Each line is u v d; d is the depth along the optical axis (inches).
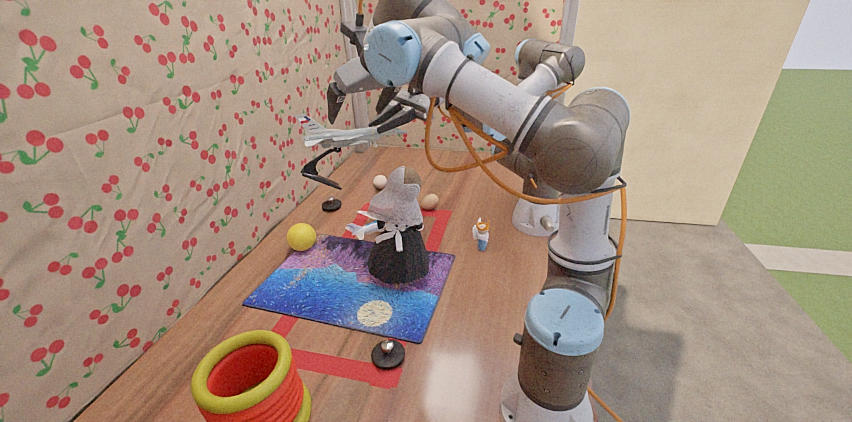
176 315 28.13
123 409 22.35
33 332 19.75
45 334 20.27
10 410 19.04
